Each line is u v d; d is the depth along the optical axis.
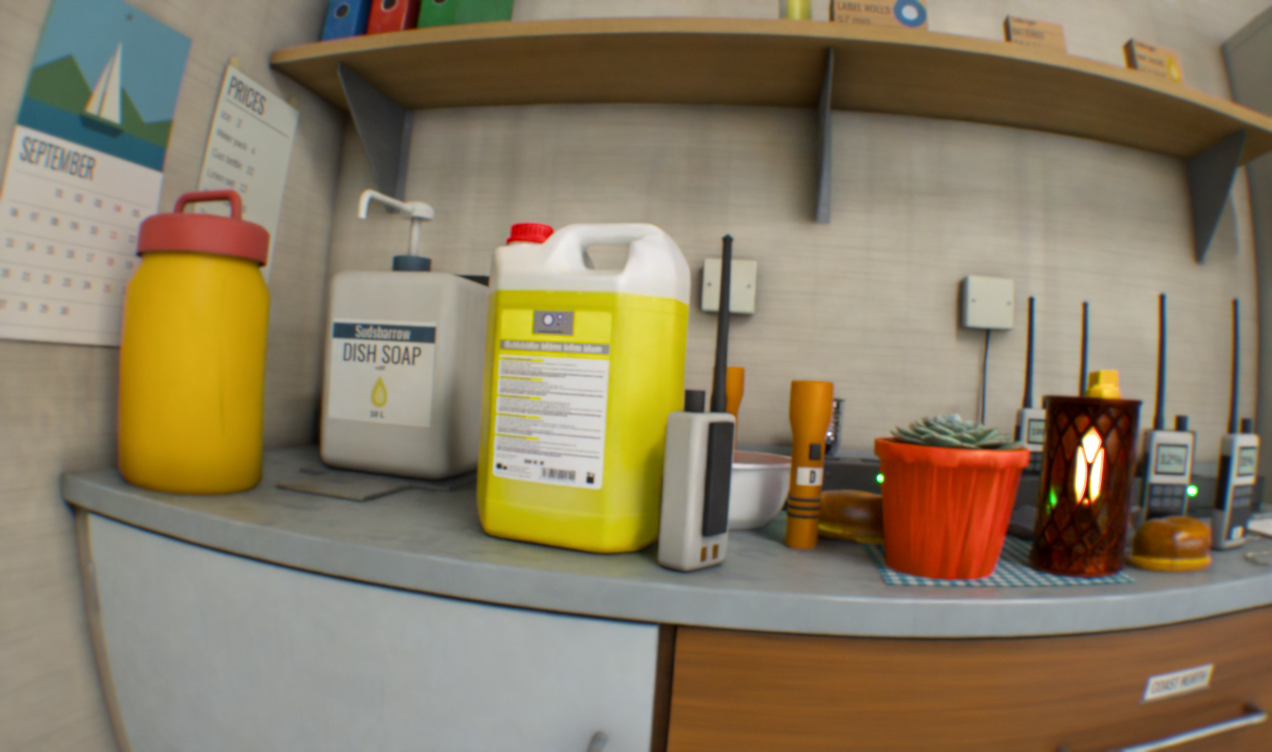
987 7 1.124
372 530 0.652
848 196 1.157
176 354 0.680
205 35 0.852
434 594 0.597
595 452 0.638
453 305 0.928
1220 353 1.047
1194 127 0.899
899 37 0.883
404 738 0.595
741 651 0.555
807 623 0.541
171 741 0.641
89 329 0.713
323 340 1.284
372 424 0.931
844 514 0.745
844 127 1.160
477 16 1.068
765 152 1.178
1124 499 0.561
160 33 0.749
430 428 0.919
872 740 0.537
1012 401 1.112
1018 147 1.116
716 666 0.557
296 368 1.204
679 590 0.556
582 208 1.219
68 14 0.558
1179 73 0.828
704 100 1.172
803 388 0.699
